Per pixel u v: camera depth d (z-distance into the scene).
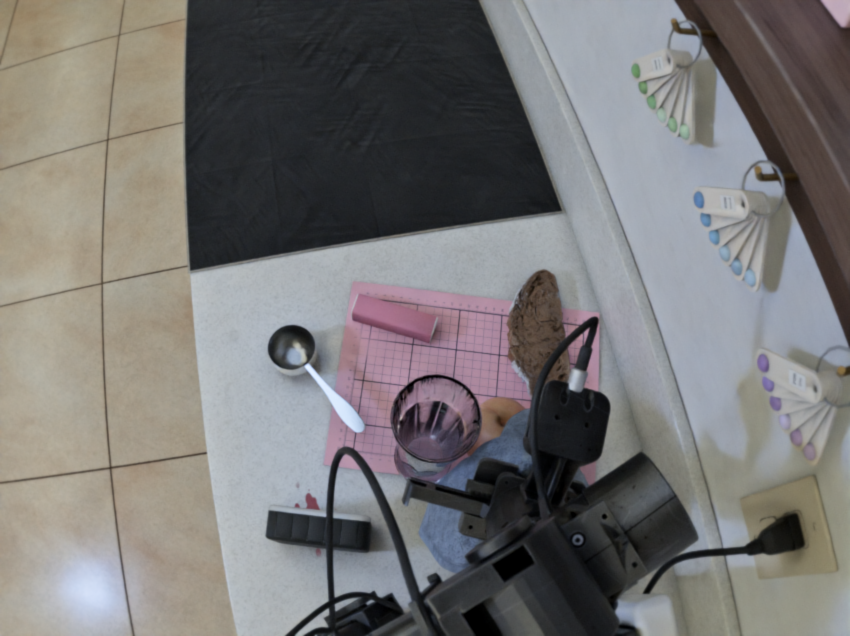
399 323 0.732
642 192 0.656
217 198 0.811
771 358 0.418
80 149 1.895
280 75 0.894
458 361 0.748
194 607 1.431
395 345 0.750
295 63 0.904
